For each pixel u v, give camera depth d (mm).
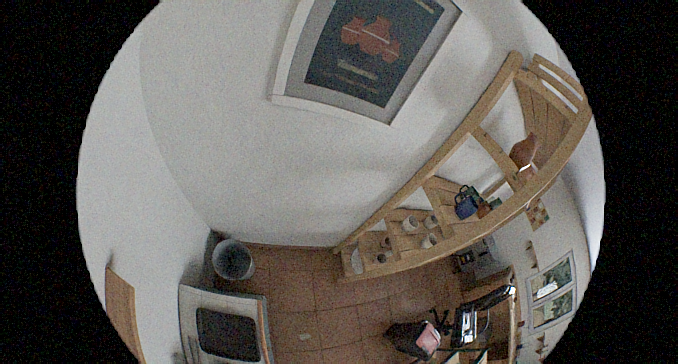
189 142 322
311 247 1338
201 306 368
